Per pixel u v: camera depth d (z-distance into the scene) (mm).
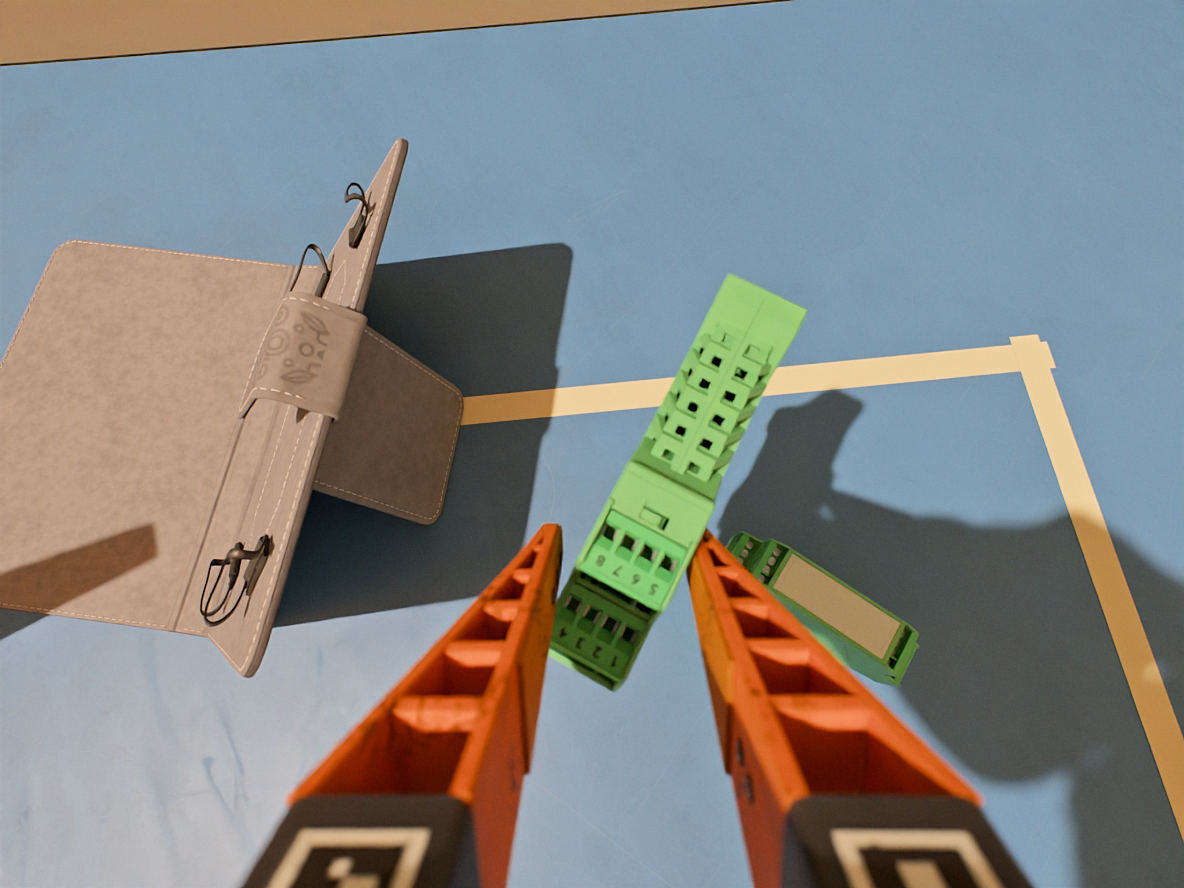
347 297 296
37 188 480
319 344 259
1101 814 345
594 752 356
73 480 403
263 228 467
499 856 79
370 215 313
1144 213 466
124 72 515
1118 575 384
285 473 295
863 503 400
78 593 381
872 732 79
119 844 344
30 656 375
